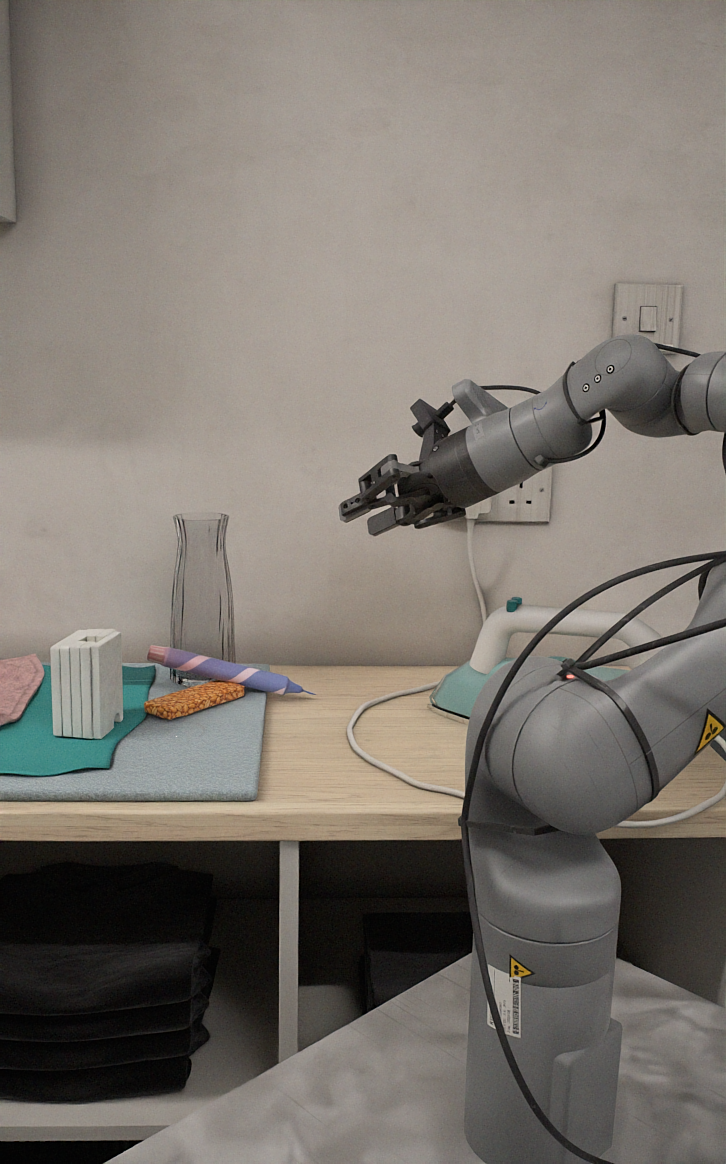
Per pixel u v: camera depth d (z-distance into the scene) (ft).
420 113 4.200
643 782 2.013
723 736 5.456
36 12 4.063
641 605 2.109
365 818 3.164
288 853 3.212
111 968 3.588
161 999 3.450
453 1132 2.331
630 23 4.166
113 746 3.505
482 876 2.163
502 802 2.199
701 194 4.310
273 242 4.275
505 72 4.183
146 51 4.109
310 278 4.309
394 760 3.561
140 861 4.788
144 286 4.286
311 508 4.499
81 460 4.415
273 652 4.618
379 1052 2.601
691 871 3.708
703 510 4.577
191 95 4.149
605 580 4.620
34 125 4.145
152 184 4.209
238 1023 3.925
